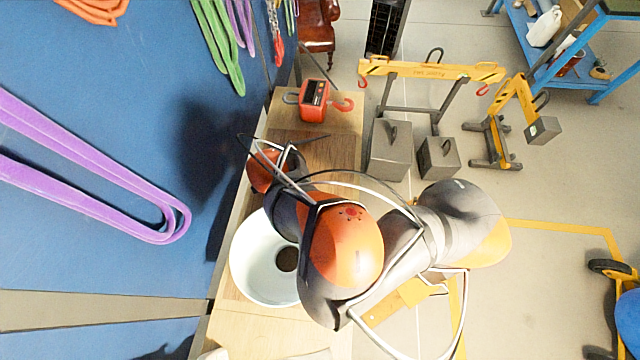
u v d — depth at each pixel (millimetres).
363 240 335
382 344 359
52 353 352
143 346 530
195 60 615
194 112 631
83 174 371
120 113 423
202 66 647
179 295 642
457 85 1770
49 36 313
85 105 364
